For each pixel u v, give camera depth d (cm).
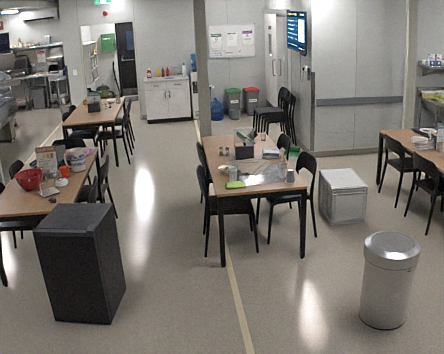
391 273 304.6
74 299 334.4
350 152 699.0
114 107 748.6
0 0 598.4
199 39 568.6
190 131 862.9
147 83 897.2
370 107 677.7
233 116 927.8
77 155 451.3
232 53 946.3
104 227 337.0
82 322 342.2
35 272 414.5
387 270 305.0
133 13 891.9
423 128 556.8
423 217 491.5
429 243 437.2
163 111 921.2
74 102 938.7
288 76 978.5
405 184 582.9
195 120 940.9
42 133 908.5
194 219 513.8
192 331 334.7
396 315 317.6
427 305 345.1
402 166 502.2
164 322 345.5
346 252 432.4
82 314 339.2
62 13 871.1
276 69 845.4
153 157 726.2
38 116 1067.7
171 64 939.1
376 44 644.5
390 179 601.4
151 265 425.1
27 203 386.1
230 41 936.8
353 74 656.3
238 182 411.7
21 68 1146.5
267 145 515.4
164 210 538.8
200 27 563.4
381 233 329.0
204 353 311.5
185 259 433.7
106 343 322.0
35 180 408.8
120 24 1171.5
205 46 572.8
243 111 994.1
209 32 924.9
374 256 307.1
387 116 686.3
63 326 339.7
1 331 330.1
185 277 404.6
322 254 431.6
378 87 668.1
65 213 342.9
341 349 307.5
